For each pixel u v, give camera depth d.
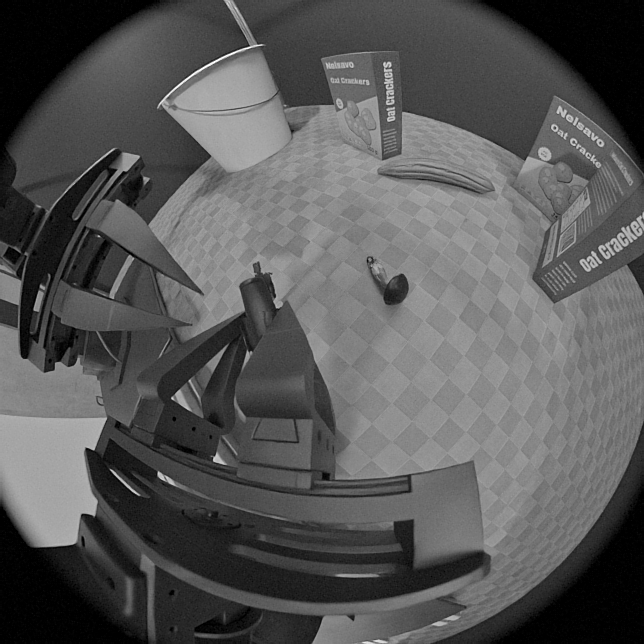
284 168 0.305
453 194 0.199
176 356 0.067
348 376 0.187
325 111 0.369
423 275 0.189
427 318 0.178
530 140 0.114
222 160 0.319
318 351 0.201
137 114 0.172
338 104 0.195
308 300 0.218
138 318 0.071
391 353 0.181
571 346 0.108
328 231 0.234
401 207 0.215
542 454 0.094
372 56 0.073
